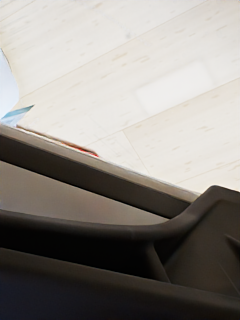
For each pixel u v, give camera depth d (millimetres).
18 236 72
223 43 333
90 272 68
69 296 66
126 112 369
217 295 77
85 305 67
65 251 78
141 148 378
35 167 147
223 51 335
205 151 366
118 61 356
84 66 363
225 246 134
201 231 135
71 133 387
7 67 371
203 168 372
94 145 387
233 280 122
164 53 345
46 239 75
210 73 343
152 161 380
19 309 65
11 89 370
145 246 92
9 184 140
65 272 66
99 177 155
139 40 346
